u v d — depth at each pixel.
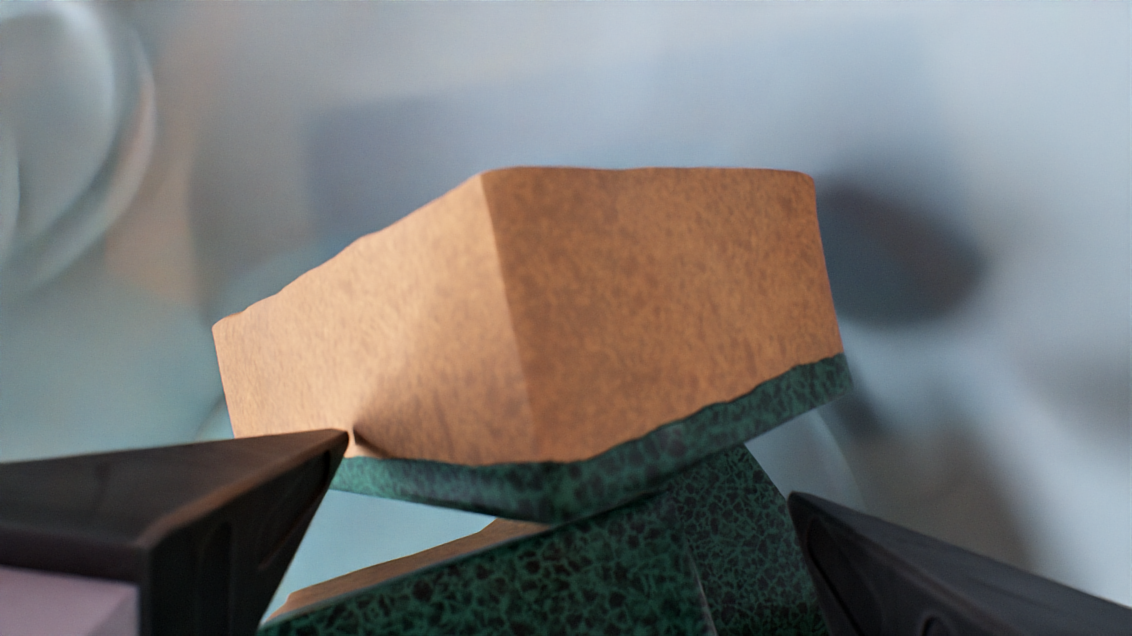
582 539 0.117
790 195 0.122
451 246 0.085
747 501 0.172
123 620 0.055
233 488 0.074
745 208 0.111
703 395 0.096
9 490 0.062
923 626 0.075
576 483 0.079
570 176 0.086
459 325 0.086
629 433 0.085
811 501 0.111
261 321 0.152
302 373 0.136
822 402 0.118
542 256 0.082
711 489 0.171
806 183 0.126
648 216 0.095
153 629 0.060
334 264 0.116
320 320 0.124
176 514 0.062
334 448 0.108
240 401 0.180
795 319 0.116
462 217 0.083
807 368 0.117
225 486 0.073
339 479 0.127
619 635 0.114
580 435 0.080
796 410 0.111
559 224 0.083
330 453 0.106
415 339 0.097
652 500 0.122
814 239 0.123
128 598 0.056
